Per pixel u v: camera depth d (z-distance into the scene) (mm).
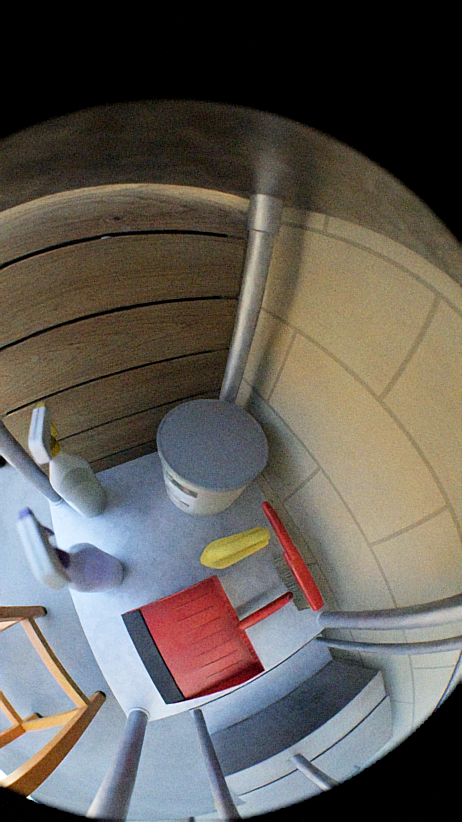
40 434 278
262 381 484
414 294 95
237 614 388
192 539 482
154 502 530
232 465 372
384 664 200
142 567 448
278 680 351
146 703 275
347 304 207
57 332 319
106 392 480
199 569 445
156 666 325
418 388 157
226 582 428
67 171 52
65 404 454
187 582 430
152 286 319
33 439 275
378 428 247
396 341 162
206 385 598
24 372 346
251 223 176
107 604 401
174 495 468
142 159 56
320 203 82
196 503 432
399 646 141
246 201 193
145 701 278
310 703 230
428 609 101
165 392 559
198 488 355
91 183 97
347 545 365
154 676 313
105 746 278
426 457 169
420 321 109
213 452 387
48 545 212
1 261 169
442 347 94
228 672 313
